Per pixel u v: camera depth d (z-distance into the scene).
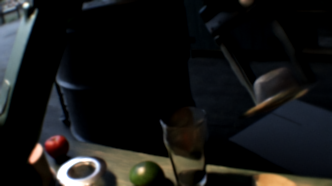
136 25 1.117
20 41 0.325
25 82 0.310
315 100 1.953
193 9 2.889
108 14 1.078
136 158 0.731
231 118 1.930
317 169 1.328
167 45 1.225
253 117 1.896
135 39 1.136
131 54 1.151
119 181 0.659
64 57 1.205
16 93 0.307
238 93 2.244
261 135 1.684
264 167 1.439
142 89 1.214
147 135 1.292
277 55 2.772
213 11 0.379
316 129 1.631
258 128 1.753
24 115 0.318
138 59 1.167
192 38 3.024
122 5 1.076
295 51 0.325
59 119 2.165
